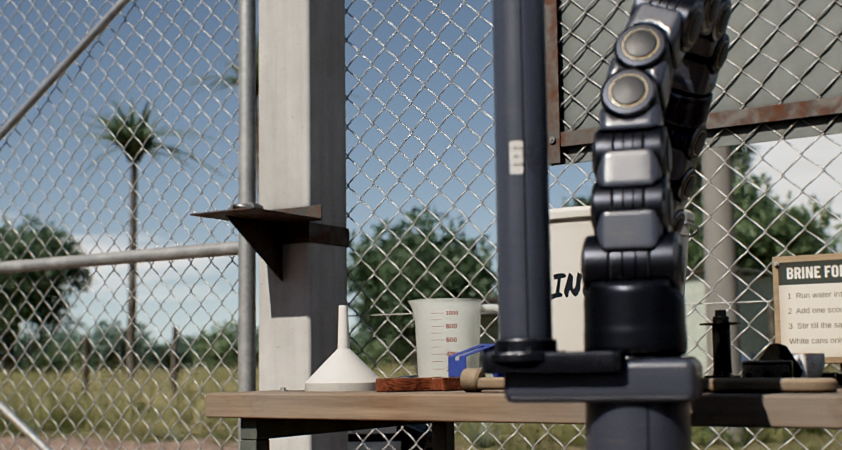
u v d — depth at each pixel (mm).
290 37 2671
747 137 2240
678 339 1094
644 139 1136
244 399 1662
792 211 36833
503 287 1111
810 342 1817
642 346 1080
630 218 1114
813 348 1814
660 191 1114
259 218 2537
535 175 1111
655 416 1074
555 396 1088
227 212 2430
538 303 1100
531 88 1119
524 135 1113
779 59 2224
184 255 2883
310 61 2646
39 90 3226
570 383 1084
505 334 1105
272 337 2636
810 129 2184
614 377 1073
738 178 38029
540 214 1110
